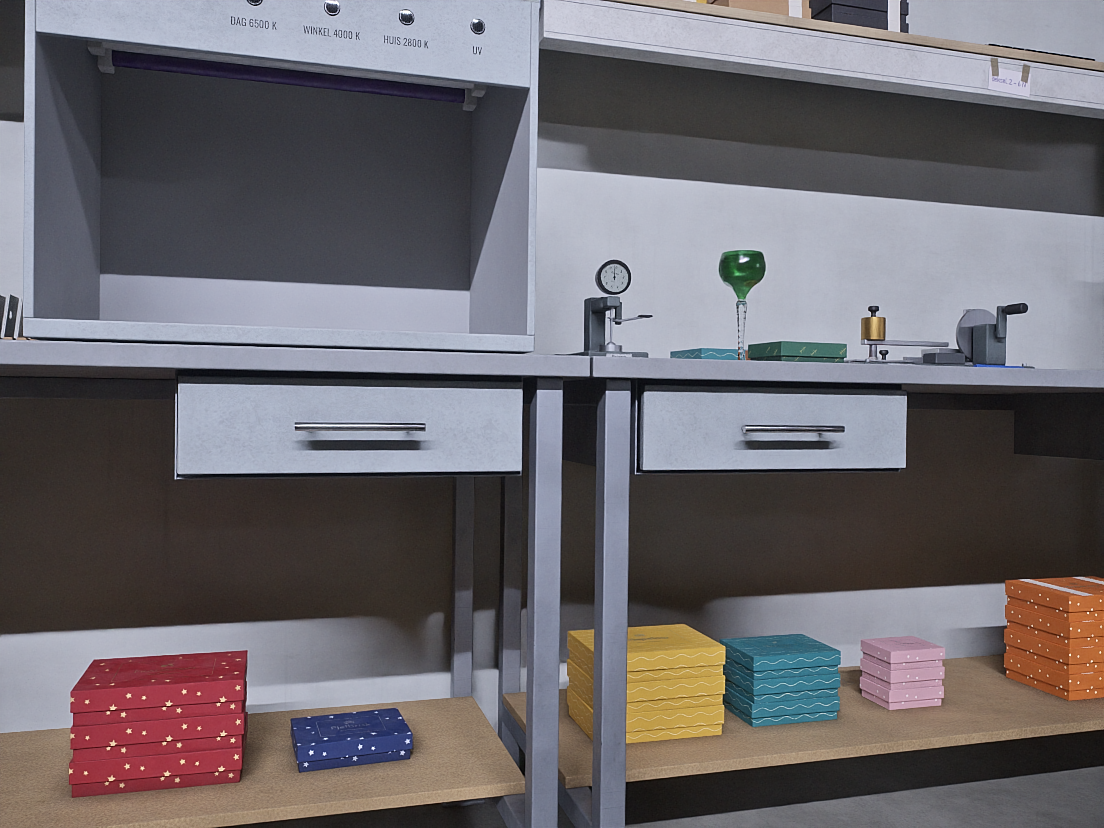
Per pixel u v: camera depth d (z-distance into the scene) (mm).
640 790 1975
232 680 1458
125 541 1816
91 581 1799
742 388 1392
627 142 2100
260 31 1208
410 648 1977
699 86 2149
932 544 2348
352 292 1666
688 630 1818
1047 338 2441
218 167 1598
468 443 1275
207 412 1179
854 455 1448
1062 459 2460
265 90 1618
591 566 2090
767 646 1818
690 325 2150
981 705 1890
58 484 1781
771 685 1749
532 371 1268
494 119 1535
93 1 1152
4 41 1745
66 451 1784
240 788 1441
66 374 1498
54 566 1781
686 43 1785
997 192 2389
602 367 1296
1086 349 2478
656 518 2133
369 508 1948
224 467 1185
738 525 2192
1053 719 1810
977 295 2376
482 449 1280
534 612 1305
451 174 1713
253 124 1613
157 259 1573
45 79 1185
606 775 1338
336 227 1656
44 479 1774
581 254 2073
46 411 1773
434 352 1230
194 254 1590
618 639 1341
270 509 1892
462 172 1719
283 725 1723
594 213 2080
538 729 1308
